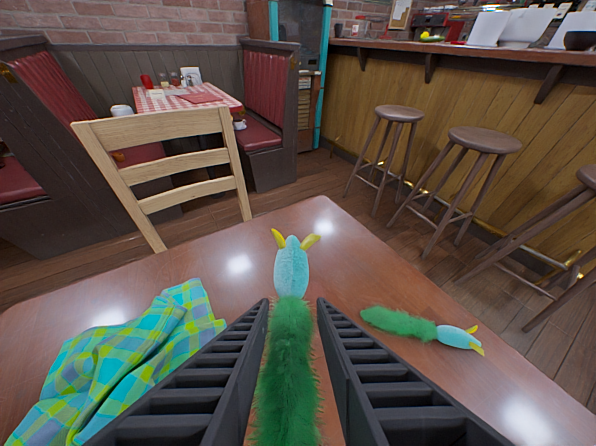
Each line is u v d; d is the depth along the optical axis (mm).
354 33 1809
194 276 430
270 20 1621
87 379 293
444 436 55
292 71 1464
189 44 1803
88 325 355
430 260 1421
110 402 237
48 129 1020
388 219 1727
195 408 62
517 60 1040
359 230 544
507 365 327
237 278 429
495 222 1463
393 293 413
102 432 51
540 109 1116
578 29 1000
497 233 1351
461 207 1615
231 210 1761
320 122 2675
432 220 1732
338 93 2256
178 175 2160
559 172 1137
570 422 280
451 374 316
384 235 1587
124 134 580
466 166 1493
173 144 2188
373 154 2146
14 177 1206
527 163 1228
